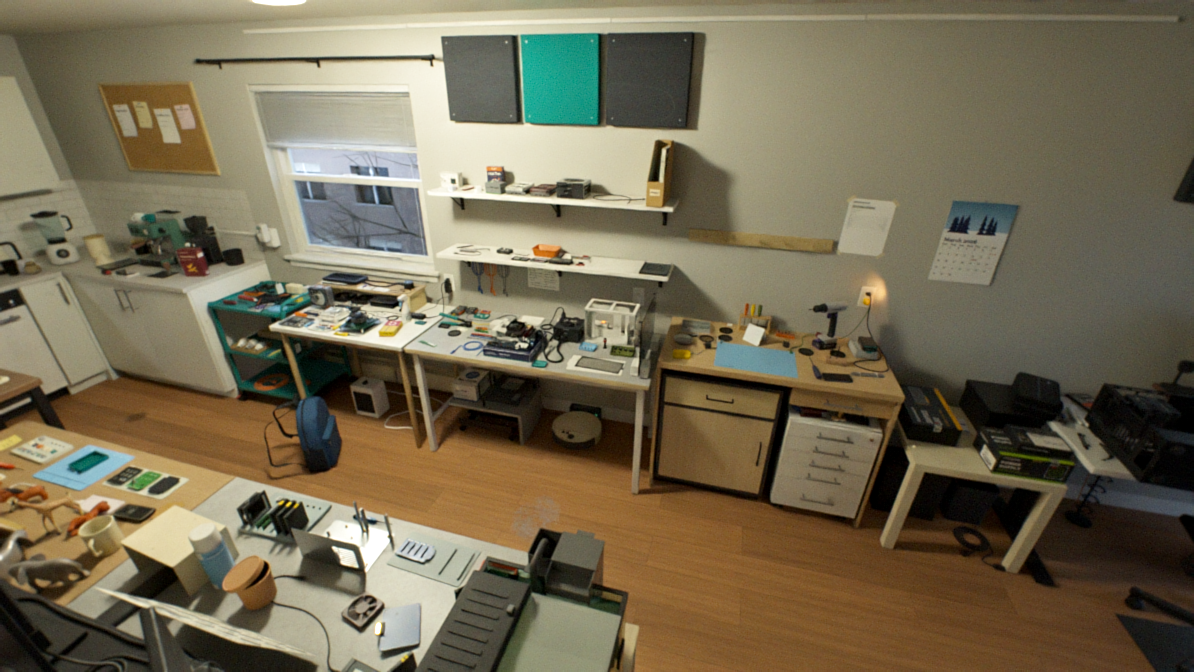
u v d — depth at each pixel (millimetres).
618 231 2807
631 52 2347
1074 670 1917
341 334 2831
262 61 2934
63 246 3444
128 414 3363
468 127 2775
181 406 3461
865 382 2289
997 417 2316
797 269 2632
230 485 1726
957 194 2283
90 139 3581
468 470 2929
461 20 2534
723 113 2401
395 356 3696
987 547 2454
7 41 3337
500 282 3165
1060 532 2549
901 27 2072
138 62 3173
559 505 2692
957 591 2239
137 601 1072
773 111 2340
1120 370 2415
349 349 3795
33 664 740
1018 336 2478
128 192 3709
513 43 2477
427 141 2877
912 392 2560
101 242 3606
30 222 3596
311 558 1457
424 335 2862
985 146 2174
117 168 3633
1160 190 2068
